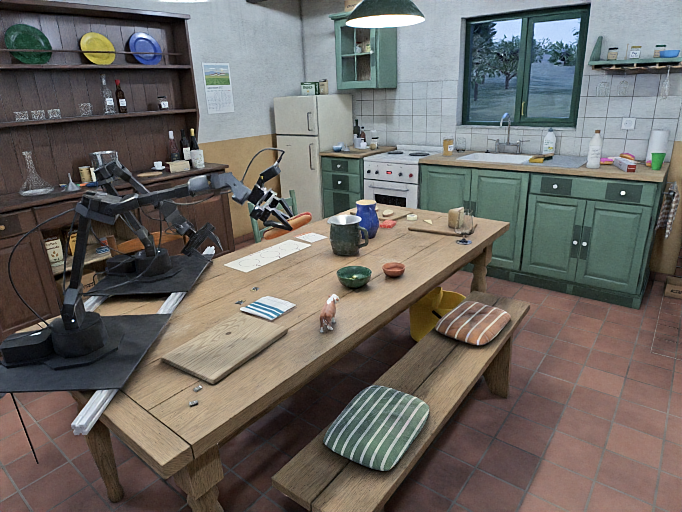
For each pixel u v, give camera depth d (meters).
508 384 2.129
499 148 3.781
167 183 3.326
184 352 1.216
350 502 1.121
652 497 1.582
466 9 3.616
